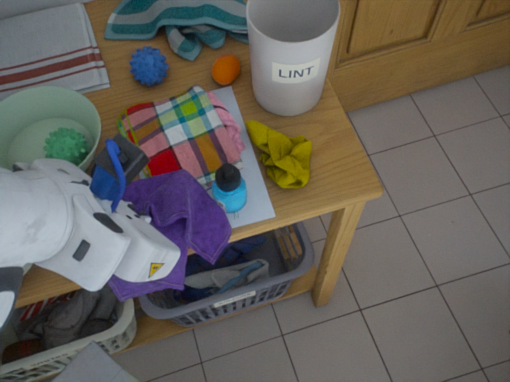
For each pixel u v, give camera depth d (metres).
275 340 1.271
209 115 0.796
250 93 0.870
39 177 0.497
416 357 1.245
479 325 1.277
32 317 1.233
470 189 1.451
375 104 1.599
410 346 1.257
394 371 1.232
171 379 1.236
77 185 0.531
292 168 0.744
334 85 1.442
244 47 0.918
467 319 1.284
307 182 0.787
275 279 1.055
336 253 1.000
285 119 0.843
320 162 0.803
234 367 1.244
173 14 0.900
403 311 1.296
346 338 1.269
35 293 0.717
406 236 1.390
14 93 0.872
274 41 0.701
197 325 1.248
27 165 0.619
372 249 1.375
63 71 0.894
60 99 0.830
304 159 0.782
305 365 1.242
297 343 1.266
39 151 0.820
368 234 1.396
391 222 1.411
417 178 1.472
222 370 1.242
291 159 0.751
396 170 1.487
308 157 0.787
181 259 0.730
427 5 1.297
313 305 1.309
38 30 0.939
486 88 1.612
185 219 0.729
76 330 1.173
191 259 1.245
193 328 1.255
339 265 1.069
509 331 1.268
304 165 0.778
